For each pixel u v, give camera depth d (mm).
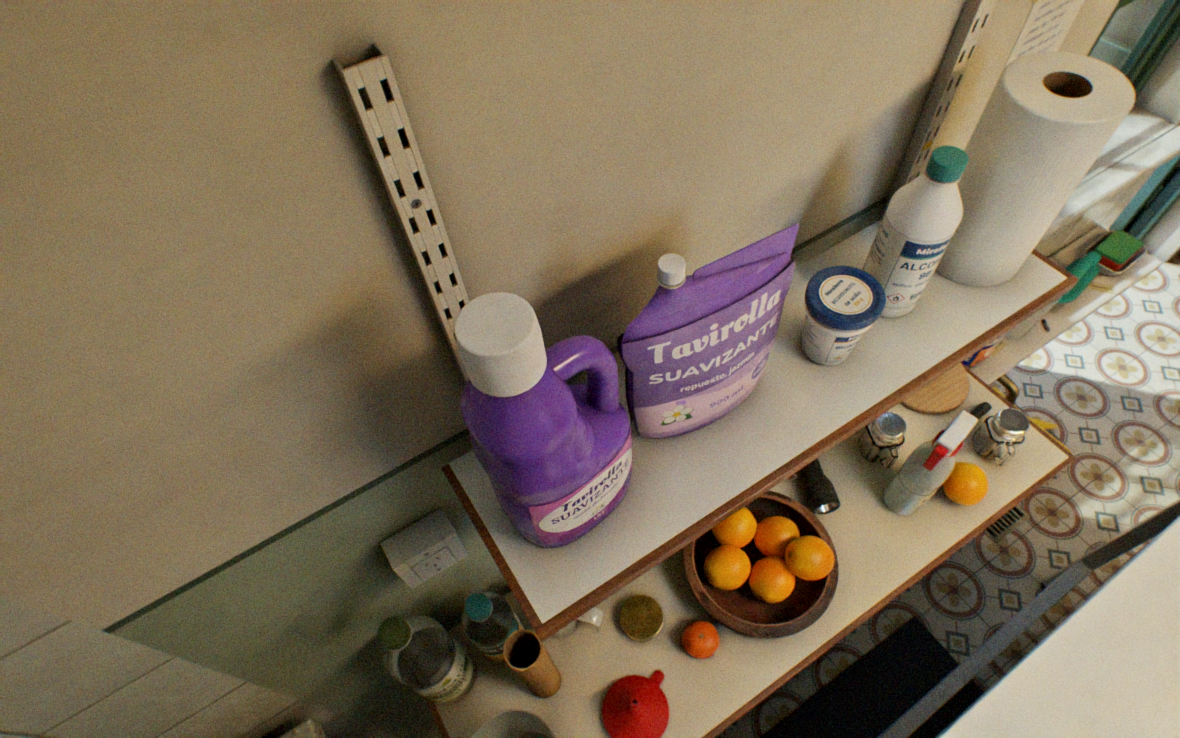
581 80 470
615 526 646
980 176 691
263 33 342
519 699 975
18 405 409
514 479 498
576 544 638
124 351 422
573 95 475
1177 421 2102
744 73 556
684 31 490
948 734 967
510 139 472
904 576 1047
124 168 350
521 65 436
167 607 631
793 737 1671
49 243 355
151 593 603
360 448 623
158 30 317
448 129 439
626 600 1046
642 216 613
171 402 469
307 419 557
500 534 647
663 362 577
